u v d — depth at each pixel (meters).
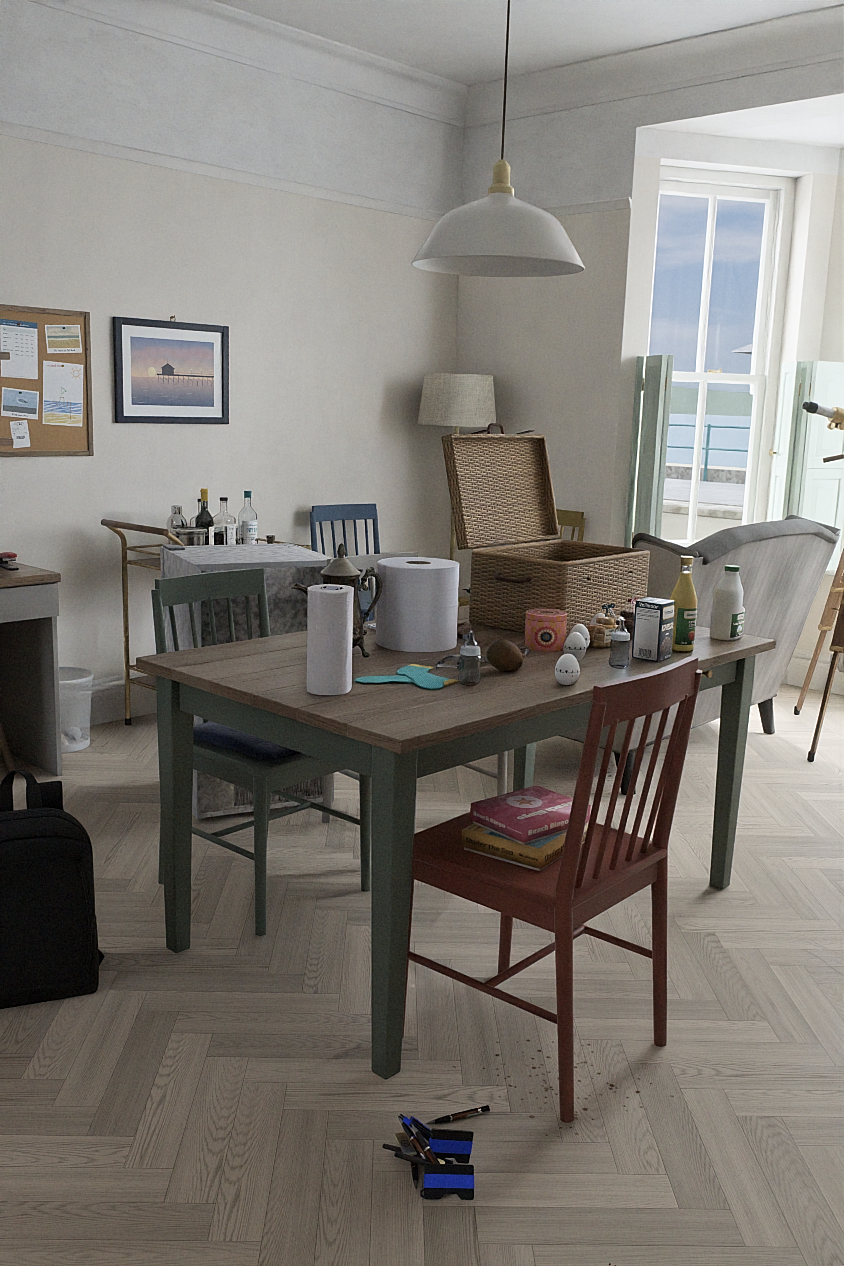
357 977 2.760
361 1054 2.435
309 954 2.867
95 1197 1.976
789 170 5.365
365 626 3.184
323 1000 2.649
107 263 4.510
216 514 5.089
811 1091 2.354
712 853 3.332
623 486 5.476
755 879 3.418
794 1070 2.428
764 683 4.819
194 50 4.634
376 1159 2.099
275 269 5.104
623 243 5.255
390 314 5.653
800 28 4.483
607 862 2.343
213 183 4.800
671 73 4.945
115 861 3.398
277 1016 2.574
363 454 5.676
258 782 2.879
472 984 2.341
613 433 5.423
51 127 4.257
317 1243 1.885
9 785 2.532
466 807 3.950
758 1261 1.877
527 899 2.217
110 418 4.631
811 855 3.619
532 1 4.386
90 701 4.468
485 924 3.064
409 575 2.846
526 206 2.646
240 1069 2.367
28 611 3.918
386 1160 2.097
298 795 3.911
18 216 4.221
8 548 4.405
